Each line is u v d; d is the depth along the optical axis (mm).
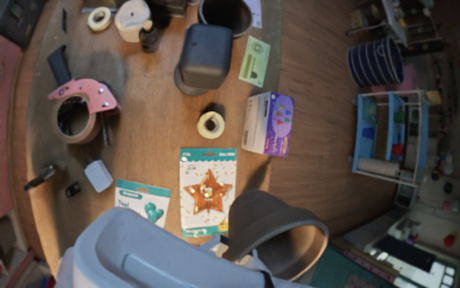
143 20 275
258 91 444
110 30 312
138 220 108
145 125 366
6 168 681
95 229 73
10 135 774
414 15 2036
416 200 2601
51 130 289
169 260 90
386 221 2254
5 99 621
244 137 429
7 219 651
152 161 377
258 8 423
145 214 361
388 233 2015
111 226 85
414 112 2741
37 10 625
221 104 416
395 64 1559
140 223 106
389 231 2020
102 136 336
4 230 563
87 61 304
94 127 284
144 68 352
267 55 443
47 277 815
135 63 344
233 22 363
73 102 284
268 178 476
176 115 386
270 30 442
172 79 375
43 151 283
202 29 230
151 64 356
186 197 406
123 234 88
